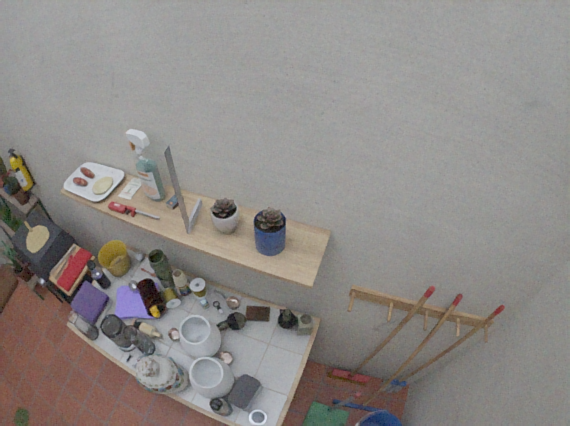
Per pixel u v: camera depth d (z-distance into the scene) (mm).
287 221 916
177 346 1203
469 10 344
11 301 1894
